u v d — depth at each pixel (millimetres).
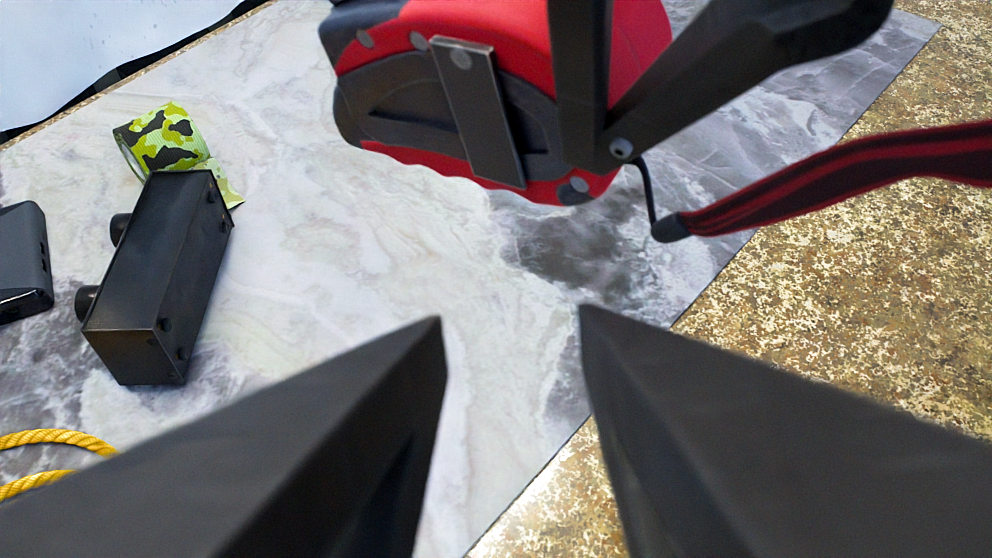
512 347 511
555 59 142
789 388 63
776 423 56
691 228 181
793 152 620
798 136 632
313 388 75
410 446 89
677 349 77
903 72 683
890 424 54
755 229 568
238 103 702
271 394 74
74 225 610
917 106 652
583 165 179
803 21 120
